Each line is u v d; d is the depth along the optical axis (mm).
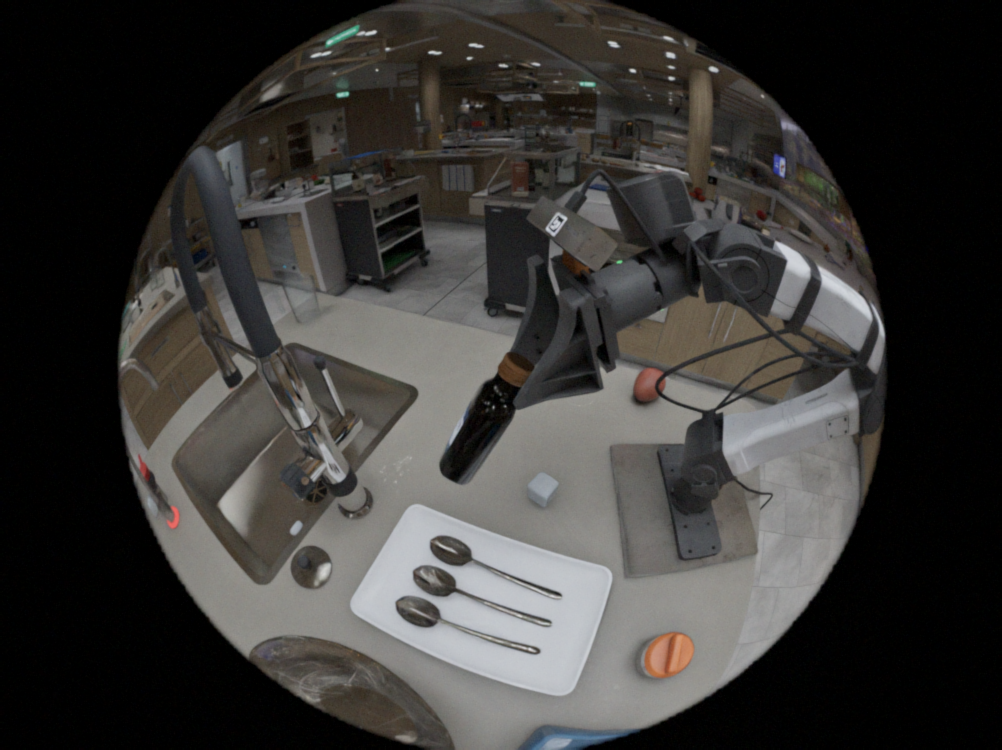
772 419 320
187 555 353
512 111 10869
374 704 252
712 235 283
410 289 2914
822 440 275
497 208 1964
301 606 356
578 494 508
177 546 356
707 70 2223
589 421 618
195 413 626
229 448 683
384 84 5964
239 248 225
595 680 294
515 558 429
